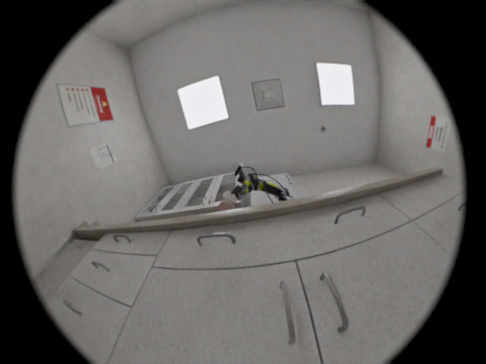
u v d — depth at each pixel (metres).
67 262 0.353
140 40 0.960
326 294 0.170
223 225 0.404
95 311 0.166
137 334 0.142
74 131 0.618
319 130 1.614
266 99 1.474
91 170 0.804
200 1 0.676
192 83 1.350
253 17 0.911
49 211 0.423
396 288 0.118
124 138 1.204
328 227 0.297
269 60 1.213
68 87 0.469
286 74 1.289
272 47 1.120
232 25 0.980
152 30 0.885
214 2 0.731
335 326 0.121
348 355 0.078
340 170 1.793
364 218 0.278
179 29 0.973
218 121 1.599
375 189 0.334
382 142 1.475
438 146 0.587
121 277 0.267
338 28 0.835
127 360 0.094
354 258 0.204
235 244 0.328
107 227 0.495
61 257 0.387
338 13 0.702
